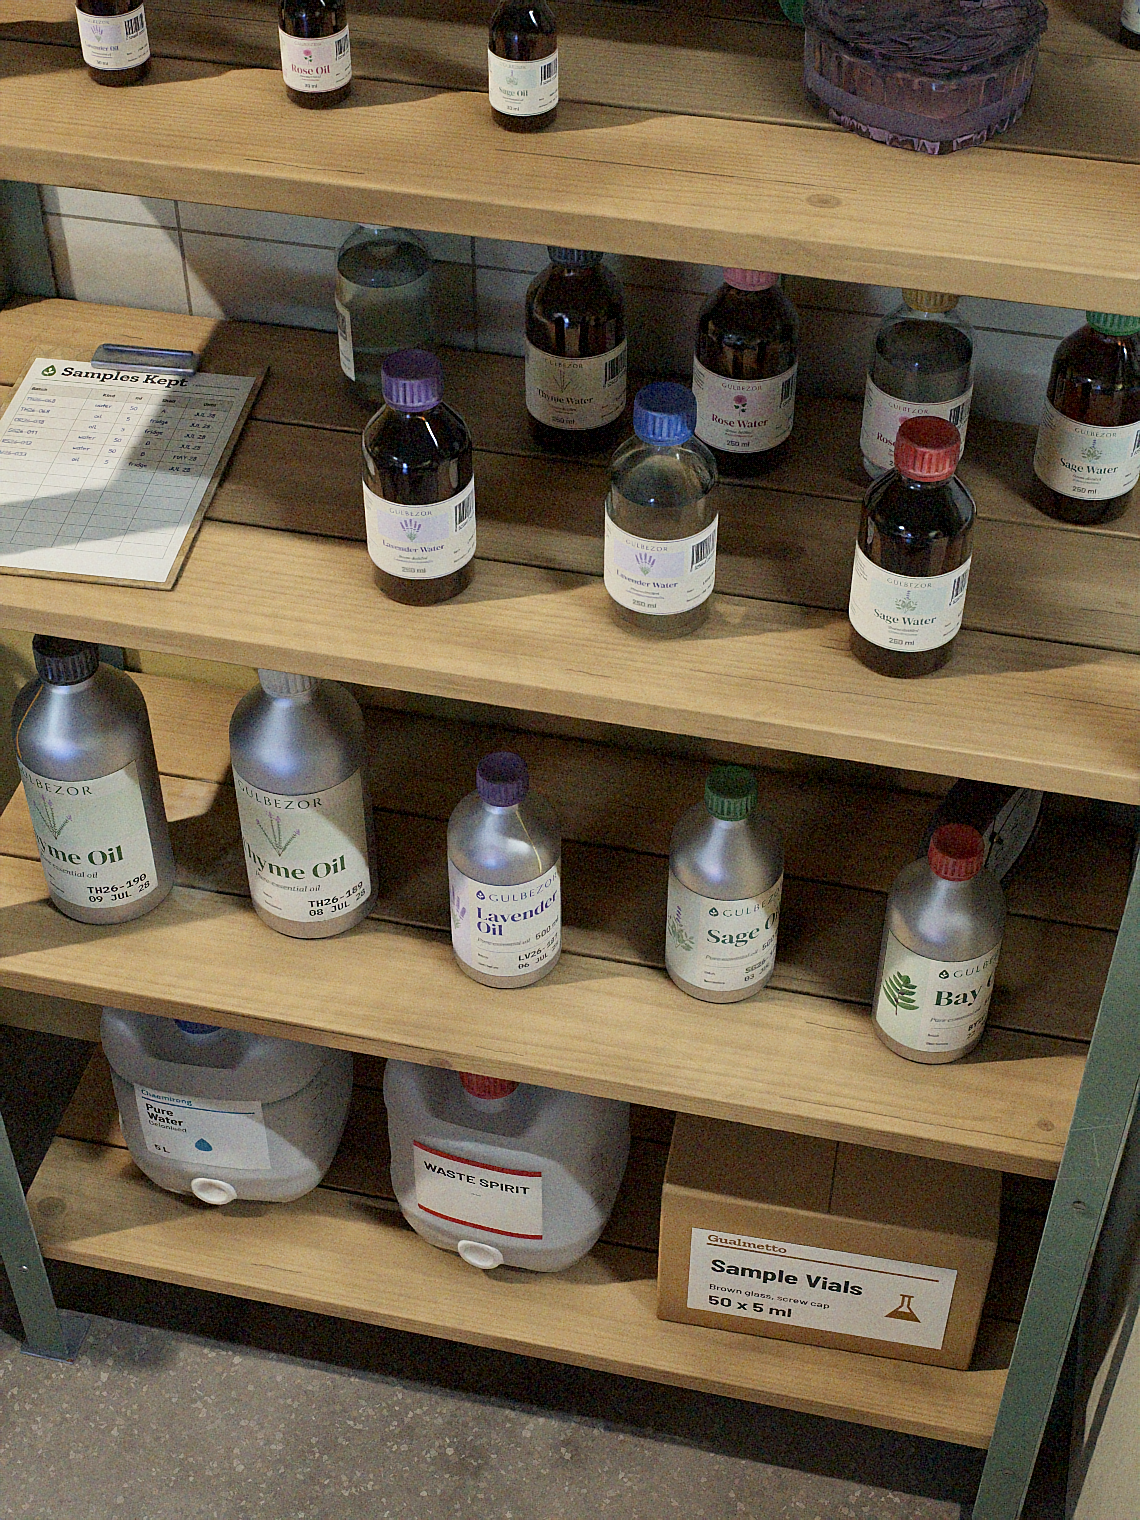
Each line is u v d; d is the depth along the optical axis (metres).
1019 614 1.299
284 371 1.476
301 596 1.312
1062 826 1.650
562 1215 1.694
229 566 1.332
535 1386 1.880
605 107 1.115
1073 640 1.283
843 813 1.660
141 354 1.473
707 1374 1.709
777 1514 1.798
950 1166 1.639
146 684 1.763
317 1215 1.813
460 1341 1.752
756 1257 1.659
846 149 1.085
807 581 1.321
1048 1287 1.521
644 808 1.664
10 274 1.540
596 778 1.687
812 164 1.075
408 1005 1.530
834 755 1.241
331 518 1.365
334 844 1.512
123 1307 1.936
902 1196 1.620
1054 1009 1.526
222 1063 1.684
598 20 1.181
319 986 1.542
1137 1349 1.507
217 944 1.570
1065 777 1.214
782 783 1.683
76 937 1.575
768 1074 1.487
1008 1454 1.673
